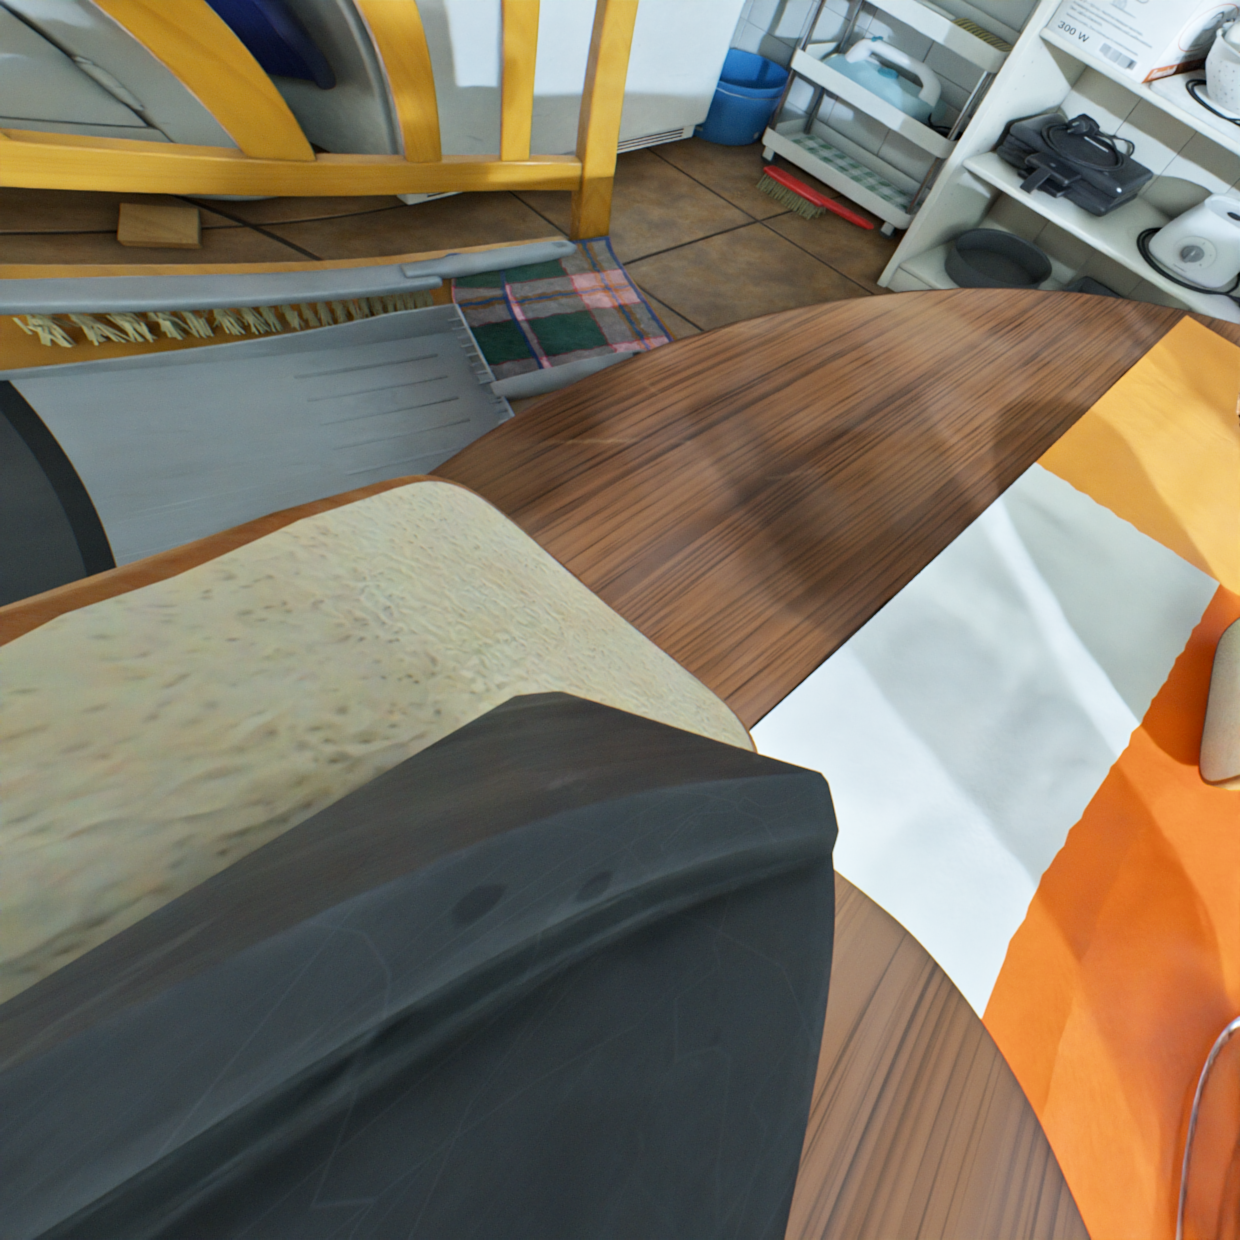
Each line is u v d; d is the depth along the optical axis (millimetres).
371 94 1080
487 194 1345
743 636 335
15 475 514
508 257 685
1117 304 665
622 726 66
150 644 95
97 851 84
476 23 1035
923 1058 266
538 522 331
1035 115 1478
